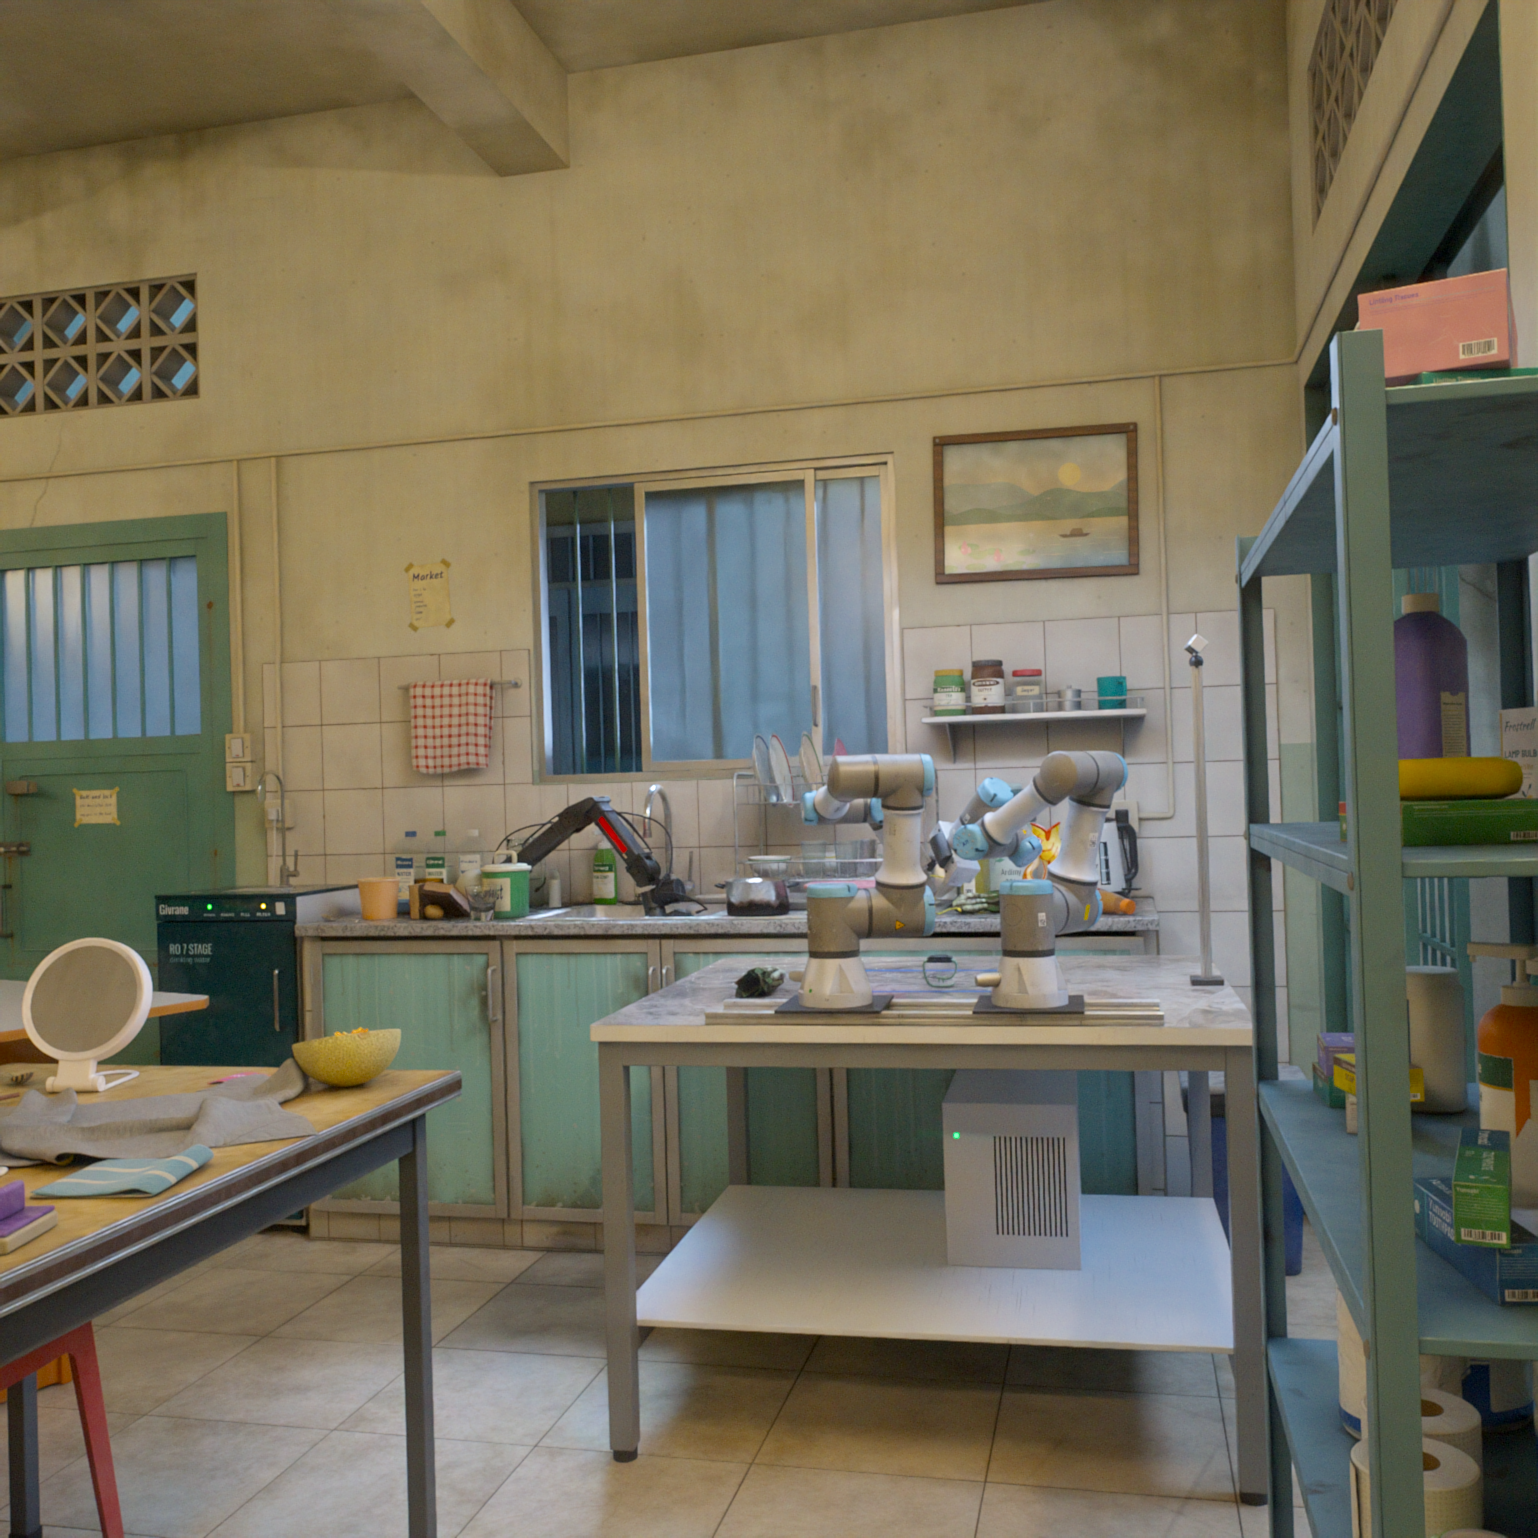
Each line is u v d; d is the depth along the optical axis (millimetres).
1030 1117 2750
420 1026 3750
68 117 4460
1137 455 3906
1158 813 3866
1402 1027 970
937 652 4019
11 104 4368
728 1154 3401
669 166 4213
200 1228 1634
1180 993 2672
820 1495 2371
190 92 4327
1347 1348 1520
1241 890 3831
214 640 4544
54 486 4685
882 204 4069
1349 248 2965
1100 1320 2476
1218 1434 2547
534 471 4304
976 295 4007
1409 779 1201
